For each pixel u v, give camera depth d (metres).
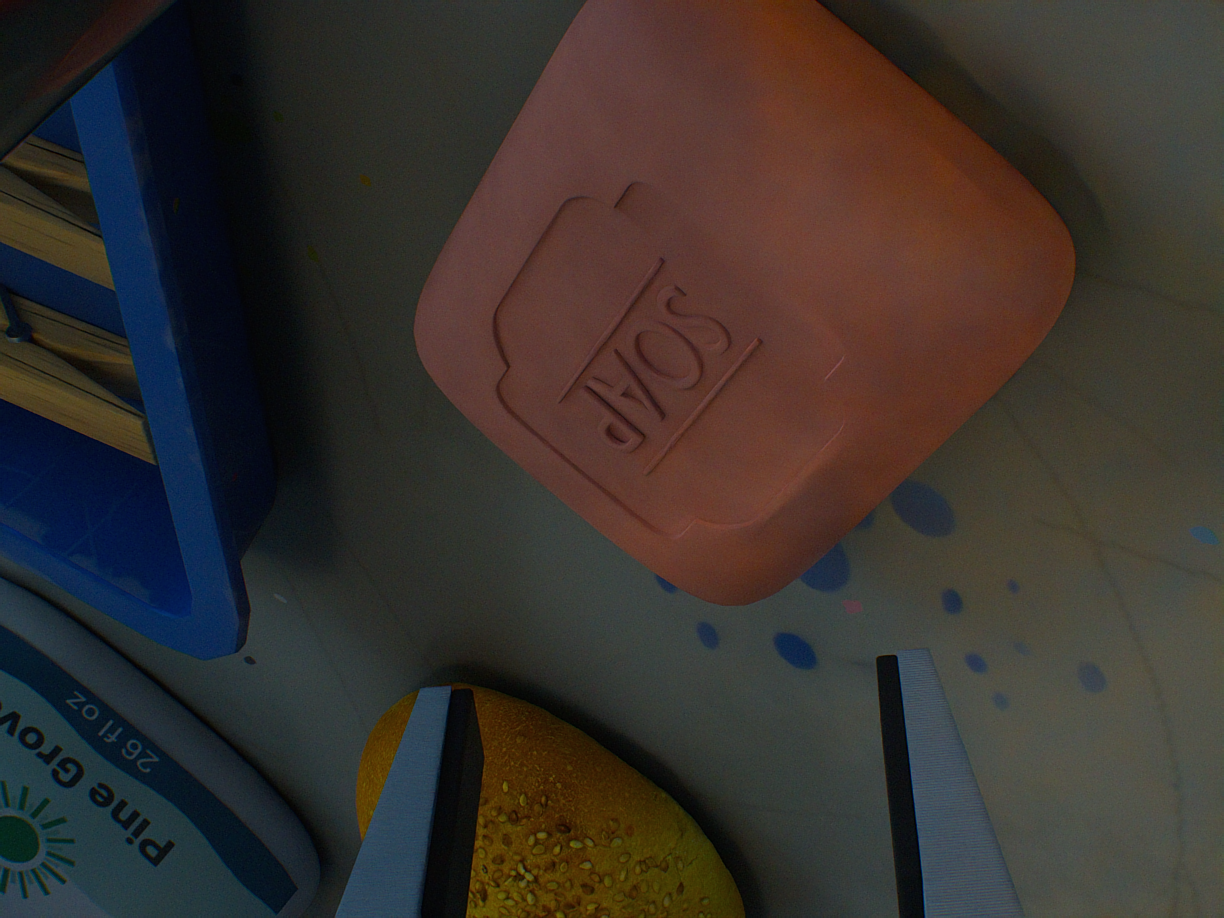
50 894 0.486
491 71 0.320
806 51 0.263
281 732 0.498
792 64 0.262
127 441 0.406
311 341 0.390
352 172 0.352
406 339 0.374
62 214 0.373
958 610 0.342
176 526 0.391
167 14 0.337
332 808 0.510
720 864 0.418
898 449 0.285
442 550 0.411
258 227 0.376
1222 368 0.282
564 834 0.407
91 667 0.510
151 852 0.497
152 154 0.344
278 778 0.515
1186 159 0.263
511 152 0.291
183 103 0.349
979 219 0.262
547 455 0.322
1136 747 0.340
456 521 0.402
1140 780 0.345
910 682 0.225
